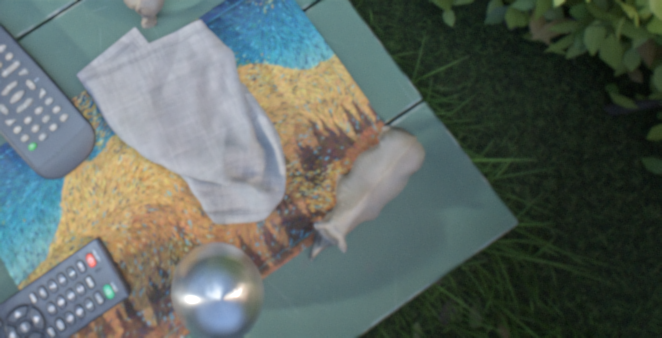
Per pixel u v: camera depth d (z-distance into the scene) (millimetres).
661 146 1189
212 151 631
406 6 1248
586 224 1166
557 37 1230
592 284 1147
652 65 1001
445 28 1238
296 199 640
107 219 639
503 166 1187
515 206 1173
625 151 1189
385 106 657
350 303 622
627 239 1160
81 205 643
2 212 643
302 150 649
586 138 1194
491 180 1151
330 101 658
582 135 1195
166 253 632
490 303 1119
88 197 644
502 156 1190
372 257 629
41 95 645
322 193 640
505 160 1087
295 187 642
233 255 578
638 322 1135
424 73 1222
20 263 633
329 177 643
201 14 679
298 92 660
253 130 639
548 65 1221
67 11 683
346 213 583
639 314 1137
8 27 681
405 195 640
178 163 631
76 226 639
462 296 1146
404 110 656
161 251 633
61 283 606
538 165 1186
